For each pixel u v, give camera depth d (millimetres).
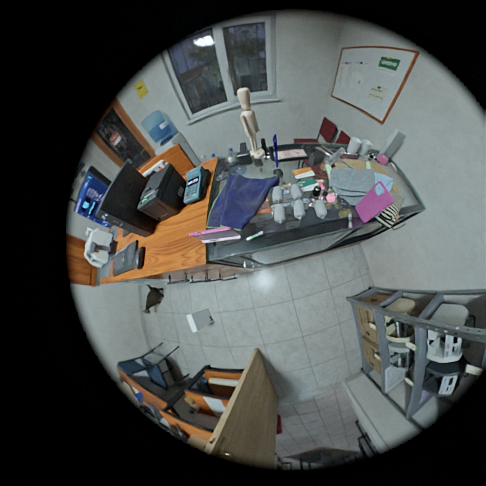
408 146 417
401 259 725
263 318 1024
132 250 244
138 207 197
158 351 594
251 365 630
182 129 714
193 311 955
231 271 652
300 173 418
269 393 572
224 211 318
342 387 666
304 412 540
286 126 1233
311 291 1144
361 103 536
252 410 272
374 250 1054
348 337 972
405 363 355
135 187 190
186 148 909
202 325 768
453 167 204
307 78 607
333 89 677
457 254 275
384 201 249
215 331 914
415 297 577
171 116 483
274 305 1077
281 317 1039
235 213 329
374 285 1106
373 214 303
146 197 210
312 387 728
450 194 273
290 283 1162
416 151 382
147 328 685
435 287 414
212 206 349
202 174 357
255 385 501
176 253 290
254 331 967
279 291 1129
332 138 1076
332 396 655
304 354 902
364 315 836
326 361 870
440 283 380
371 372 702
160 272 260
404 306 530
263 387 566
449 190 272
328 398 644
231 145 1272
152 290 757
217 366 745
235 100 727
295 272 1202
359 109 591
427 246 485
